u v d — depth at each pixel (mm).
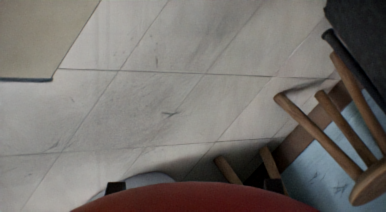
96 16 1607
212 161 2605
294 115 2399
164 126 2197
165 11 1730
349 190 2618
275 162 2835
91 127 1975
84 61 1718
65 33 421
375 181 2230
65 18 411
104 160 2167
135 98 1976
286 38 2160
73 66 1710
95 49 1703
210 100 2219
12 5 379
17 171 1953
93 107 1902
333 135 2664
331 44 2244
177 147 2360
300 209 129
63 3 399
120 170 2277
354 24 1982
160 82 1979
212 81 2130
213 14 1849
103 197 135
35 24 401
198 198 125
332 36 2246
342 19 2033
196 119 2272
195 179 2656
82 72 1749
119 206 126
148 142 2224
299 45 2245
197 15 1815
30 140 1866
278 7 1991
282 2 1981
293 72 2372
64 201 2243
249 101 2371
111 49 1737
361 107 2331
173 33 1823
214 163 2610
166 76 1971
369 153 2409
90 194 2300
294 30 2146
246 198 127
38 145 1906
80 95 1824
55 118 1846
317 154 2713
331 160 2671
